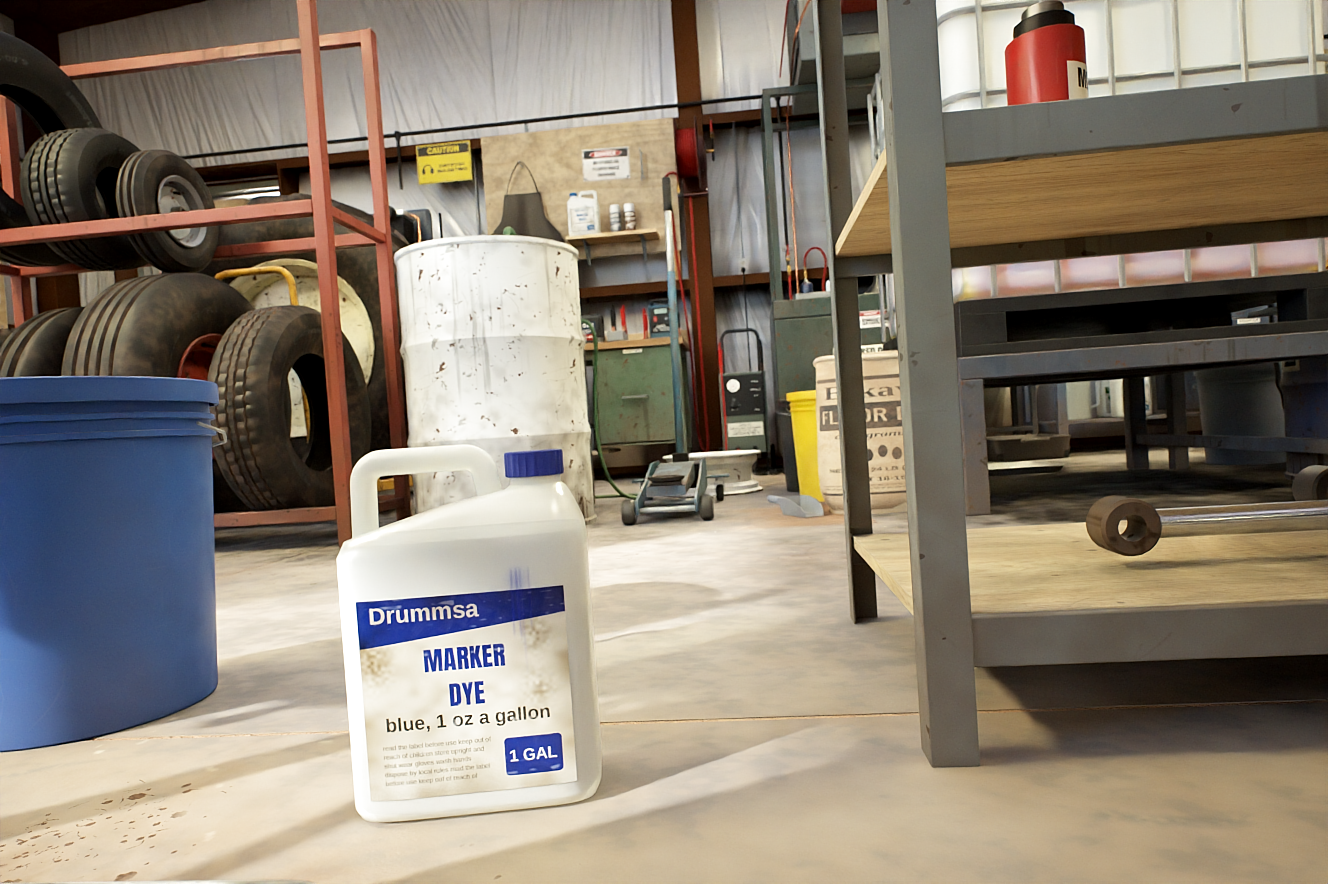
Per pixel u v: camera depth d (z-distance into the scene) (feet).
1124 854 1.655
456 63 17.721
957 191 2.664
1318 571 2.345
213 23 18.212
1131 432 10.419
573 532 2.028
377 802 1.979
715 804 1.992
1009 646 2.099
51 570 2.704
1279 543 2.805
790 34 14.669
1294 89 1.992
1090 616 2.078
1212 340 6.768
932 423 2.087
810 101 15.171
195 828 2.051
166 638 2.961
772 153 14.440
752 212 17.194
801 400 9.078
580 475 8.229
